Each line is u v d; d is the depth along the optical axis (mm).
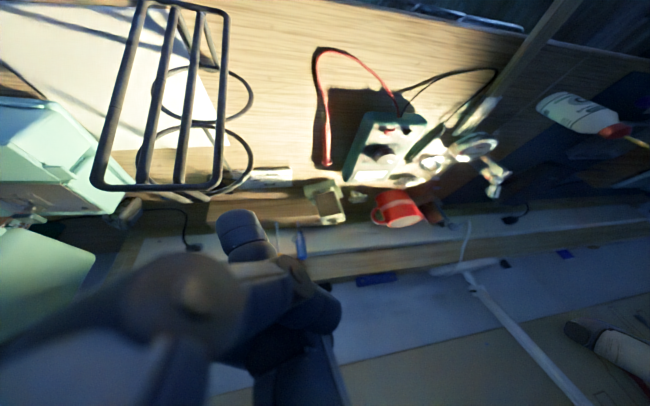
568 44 239
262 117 264
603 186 539
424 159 404
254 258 74
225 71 134
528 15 895
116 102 111
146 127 110
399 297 649
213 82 217
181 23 155
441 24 199
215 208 417
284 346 56
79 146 227
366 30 195
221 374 469
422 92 266
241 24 177
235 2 164
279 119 271
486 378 526
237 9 168
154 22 168
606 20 962
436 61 232
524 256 777
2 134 168
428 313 628
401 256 545
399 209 460
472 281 609
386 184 475
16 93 200
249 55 199
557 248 661
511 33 219
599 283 800
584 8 903
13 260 158
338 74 229
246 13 171
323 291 64
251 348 58
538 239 663
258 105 248
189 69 129
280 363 55
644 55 1138
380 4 478
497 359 559
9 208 231
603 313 699
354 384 480
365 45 206
